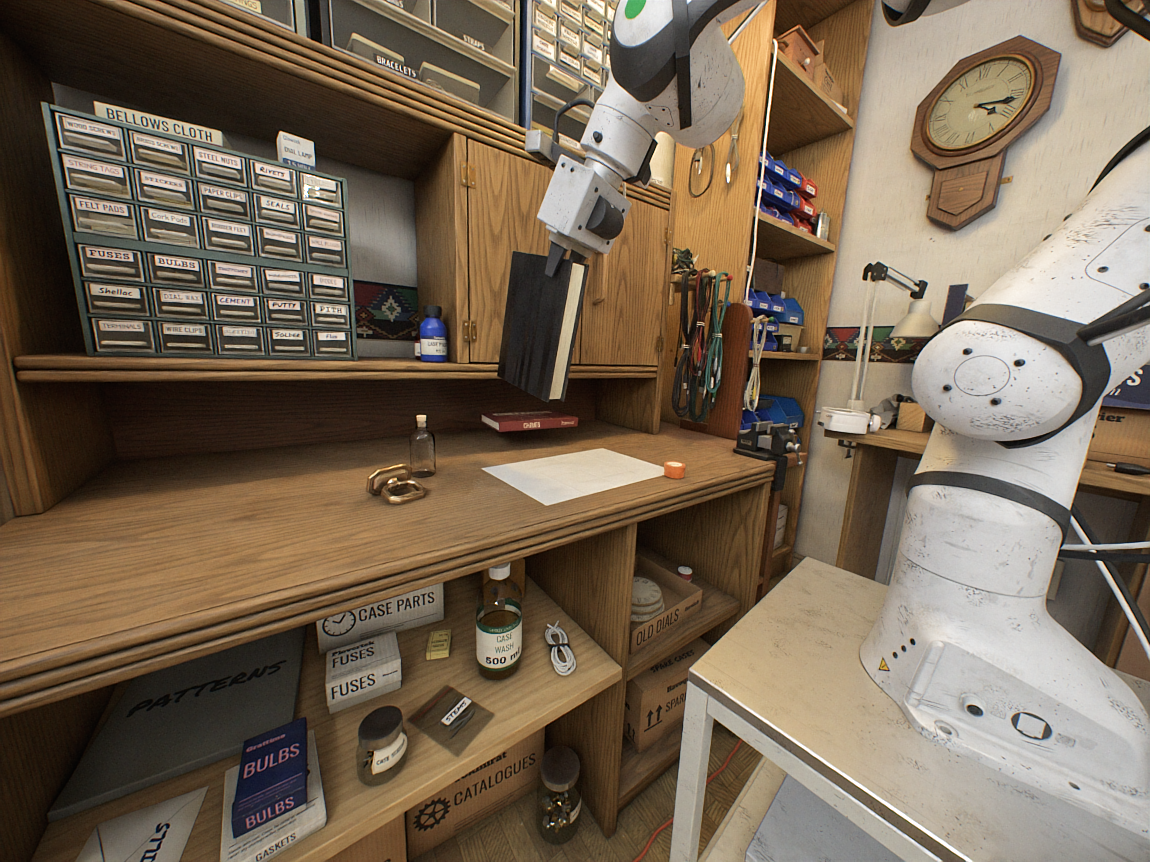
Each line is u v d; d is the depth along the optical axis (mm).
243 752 451
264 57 513
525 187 750
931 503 385
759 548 862
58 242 552
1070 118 1031
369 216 859
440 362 734
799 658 456
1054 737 332
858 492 1174
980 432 309
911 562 405
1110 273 279
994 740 354
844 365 1493
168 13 461
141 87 579
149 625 298
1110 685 333
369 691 579
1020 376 279
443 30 743
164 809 433
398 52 687
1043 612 357
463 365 737
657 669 854
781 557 1667
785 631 500
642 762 807
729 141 1146
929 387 324
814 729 369
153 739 500
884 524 1391
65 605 315
